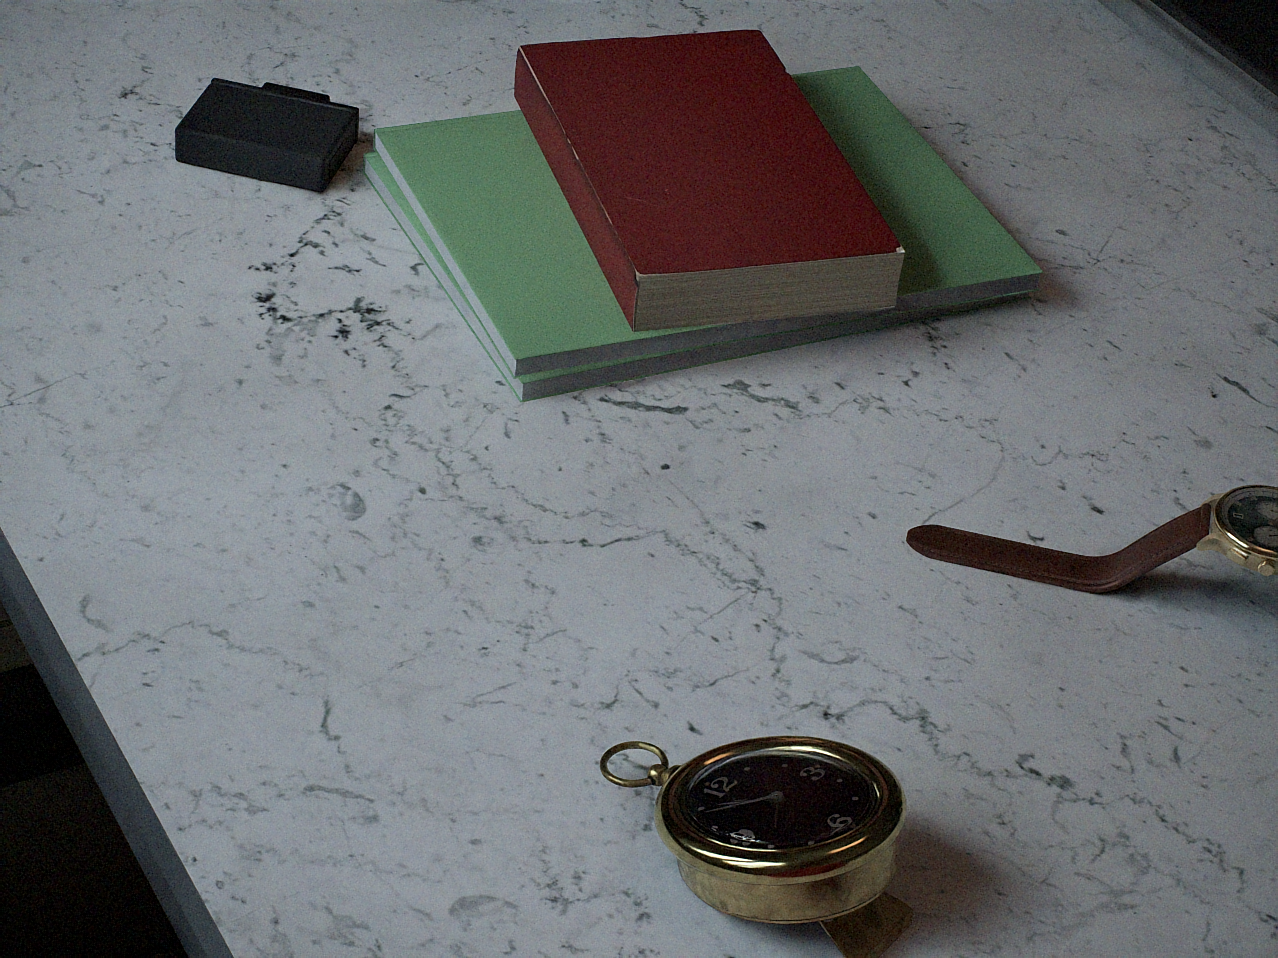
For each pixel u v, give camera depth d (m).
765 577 0.927
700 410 1.001
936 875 0.822
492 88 1.175
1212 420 1.026
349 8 1.220
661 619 0.904
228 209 1.079
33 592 0.889
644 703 0.871
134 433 0.958
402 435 0.971
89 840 1.824
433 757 0.842
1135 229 1.132
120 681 0.856
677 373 1.018
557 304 1.015
